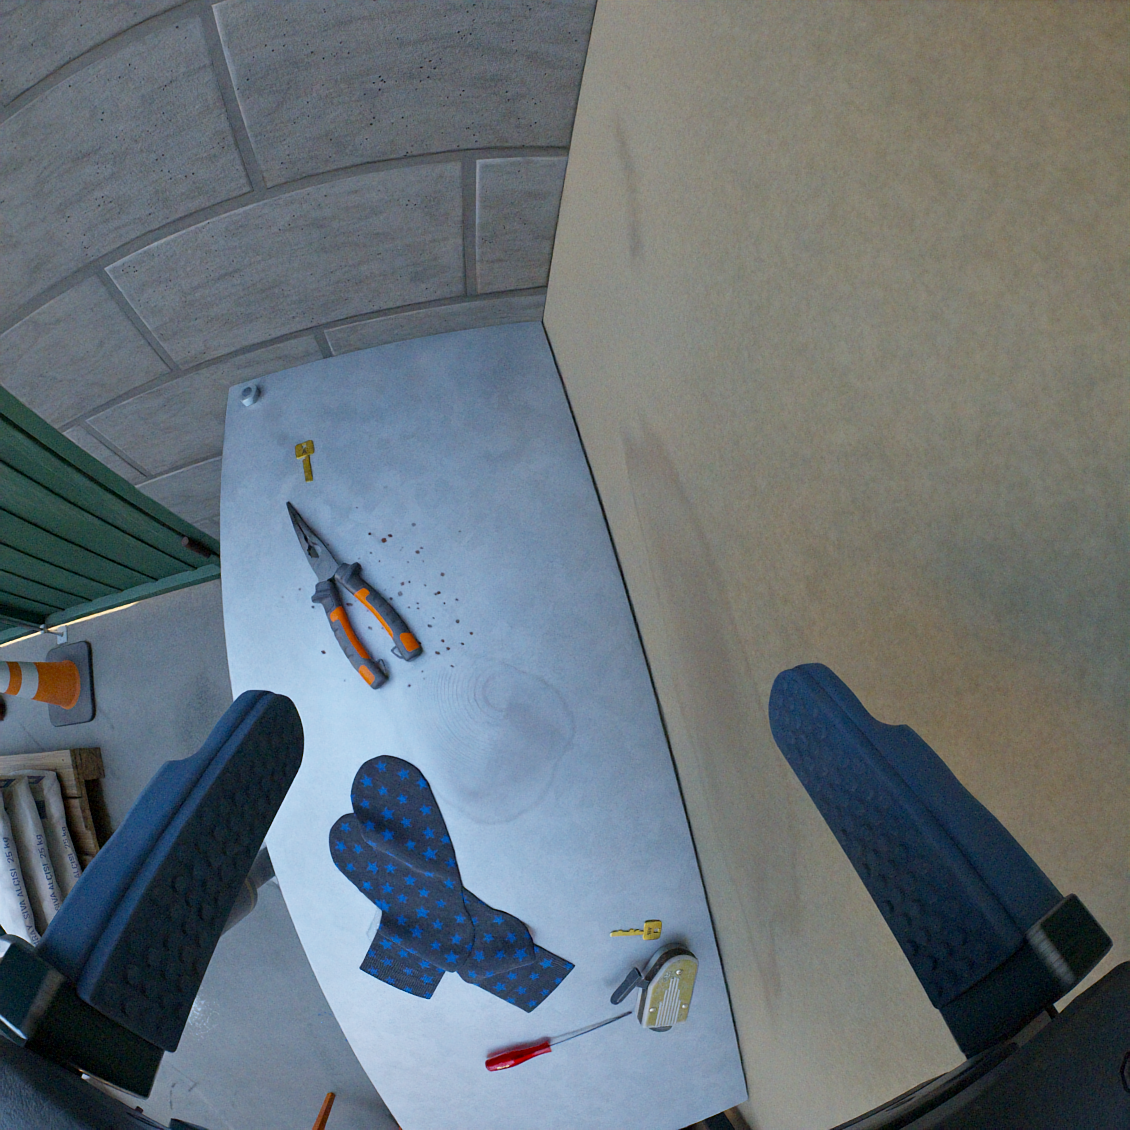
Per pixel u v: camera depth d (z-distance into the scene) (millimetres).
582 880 399
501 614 459
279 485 459
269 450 467
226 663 1058
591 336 418
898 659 157
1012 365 84
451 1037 326
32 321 226
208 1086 600
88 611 929
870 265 120
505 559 474
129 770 910
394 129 260
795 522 209
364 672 406
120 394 395
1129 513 58
